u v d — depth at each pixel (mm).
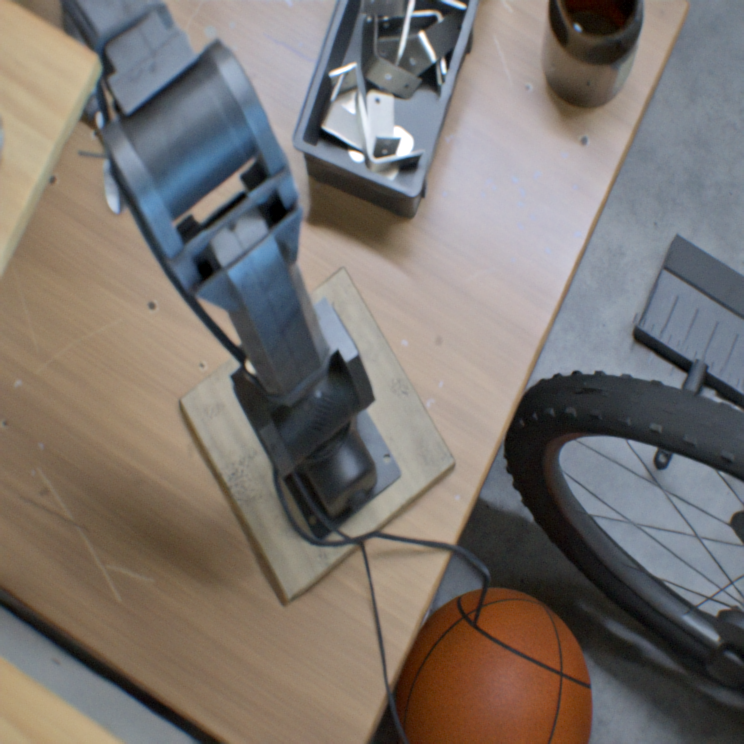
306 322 1108
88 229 1419
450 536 1374
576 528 2107
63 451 1390
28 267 1415
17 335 1406
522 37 1439
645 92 1429
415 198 1342
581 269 2331
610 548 2146
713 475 2283
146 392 1397
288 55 1440
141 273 1412
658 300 2318
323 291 1391
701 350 2307
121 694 1327
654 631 2213
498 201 1417
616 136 1424
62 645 1442
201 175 983
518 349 1397
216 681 1359
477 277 1407
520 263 1408
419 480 1366
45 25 962
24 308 1409
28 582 1374
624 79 1396
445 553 1372
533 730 2008
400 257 1411
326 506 1315
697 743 2228
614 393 1733
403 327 1401
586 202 1415
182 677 1360
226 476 1369
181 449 1389
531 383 2307
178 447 1389
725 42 2378
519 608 2071
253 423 1195
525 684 2013
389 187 1336
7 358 1403
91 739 938
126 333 1405
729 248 2332
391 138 1373
